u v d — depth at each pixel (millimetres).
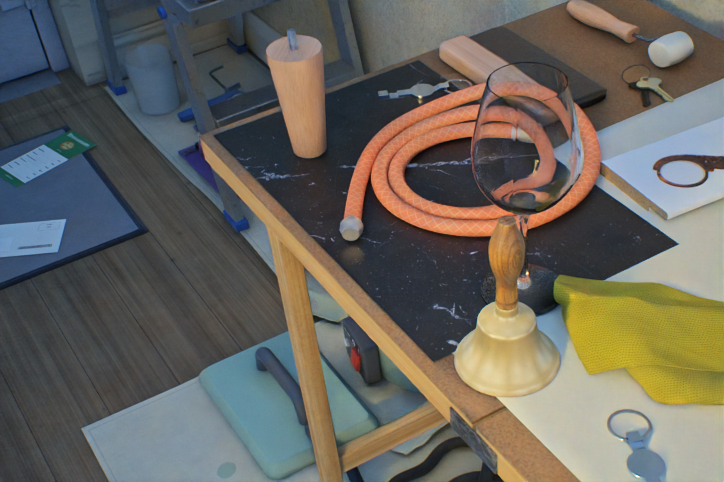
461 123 1094
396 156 1060
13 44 2615
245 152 1113
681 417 801
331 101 1175
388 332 896
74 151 2412
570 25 1262
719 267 923
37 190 2310
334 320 1901
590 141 1045
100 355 1914
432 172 1060
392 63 2078
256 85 2575
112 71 2527
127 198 2270
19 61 2649
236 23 2616
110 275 2081
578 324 853
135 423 1780
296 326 1236
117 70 2532
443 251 967
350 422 1708
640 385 828
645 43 1217
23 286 2078
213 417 1777
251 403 1756
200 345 1913
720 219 971
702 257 934
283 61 1002
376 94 1178
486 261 952
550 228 979
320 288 1997
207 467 1698
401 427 1480
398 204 1000
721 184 984
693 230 963
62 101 2597
